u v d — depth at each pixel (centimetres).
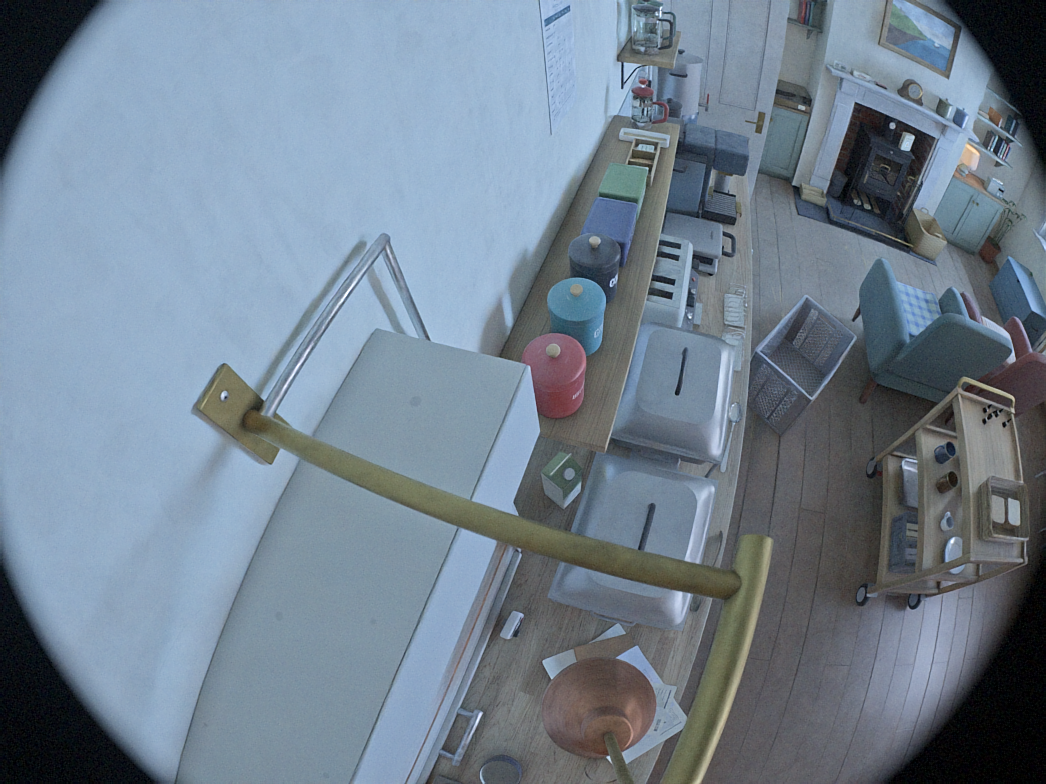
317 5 23.0
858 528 174.1
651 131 129.9
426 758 75.7
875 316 199.0
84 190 13.2
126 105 13.6
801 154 306.6
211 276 24.1
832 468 195.6
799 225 303.8
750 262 161.1
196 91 17.7
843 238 292.9
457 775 75.6
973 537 87.5
